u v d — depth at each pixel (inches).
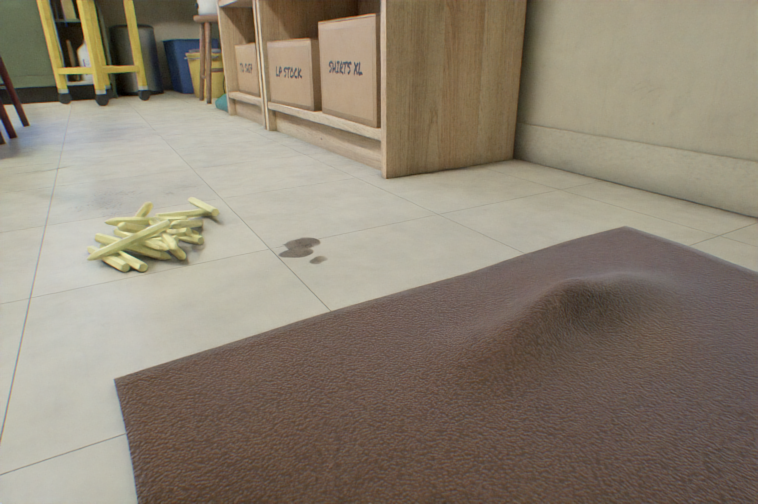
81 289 23.75
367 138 46.65
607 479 12.51
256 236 30.15
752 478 12.44
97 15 126.78
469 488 12.36
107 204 37.17
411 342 18.59
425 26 39.74
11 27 110.91
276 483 12.62
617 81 38.55
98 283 24.35
